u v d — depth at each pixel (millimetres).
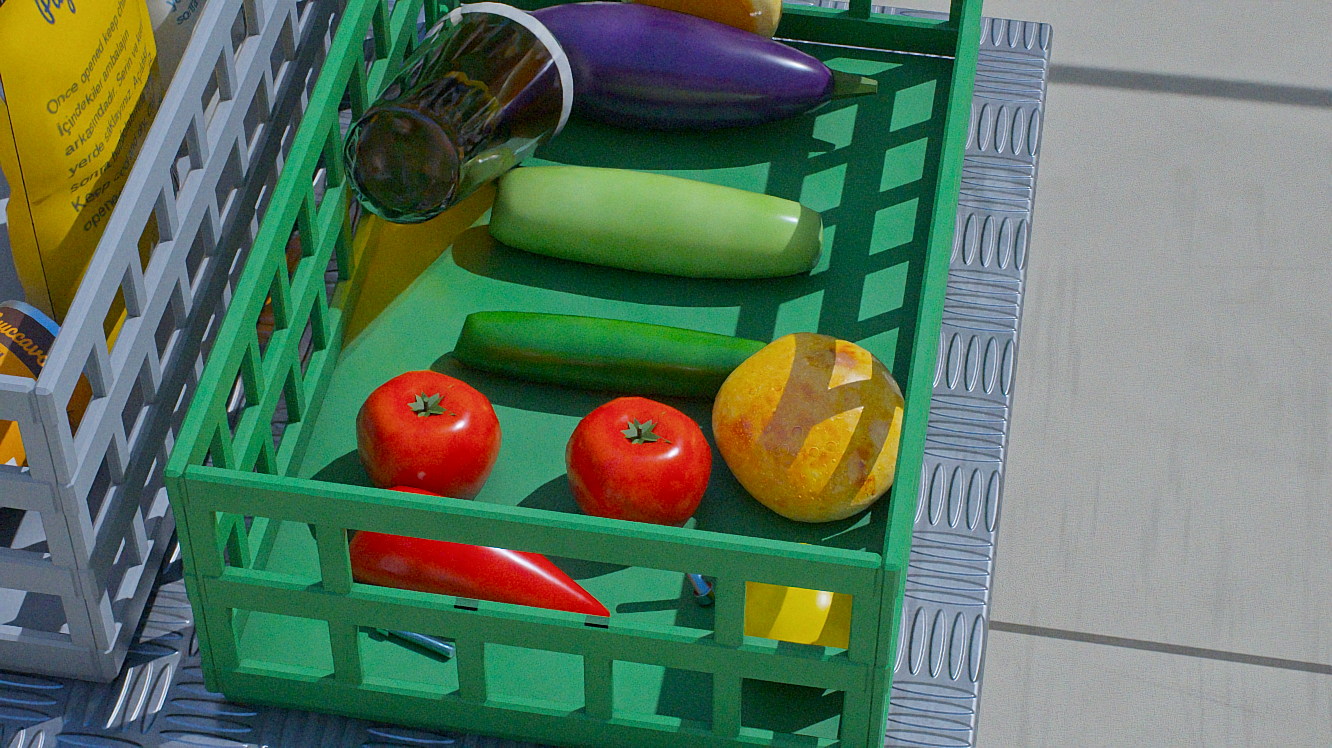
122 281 1170
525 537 1093
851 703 1137
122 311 1338
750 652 1122
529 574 1219
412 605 1138
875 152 1459
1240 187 1739
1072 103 1795
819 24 1510
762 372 1273
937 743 1207
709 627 1236
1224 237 1707
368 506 1096
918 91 1493
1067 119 1784
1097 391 1615
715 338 1315
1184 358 1634
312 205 1266
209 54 1236
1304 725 1448
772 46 1435
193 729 1211
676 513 1250
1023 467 1573
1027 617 1497
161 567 1275
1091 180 1743
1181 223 1715
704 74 1425
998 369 1365
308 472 1300
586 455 1245
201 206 1253
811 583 1084
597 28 1434
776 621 1180
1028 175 1464
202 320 1277
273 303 1236
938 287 1179
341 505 1098
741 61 1426
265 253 1192
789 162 1453
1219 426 1596
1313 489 1562
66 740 1206
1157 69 1819
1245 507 1553
